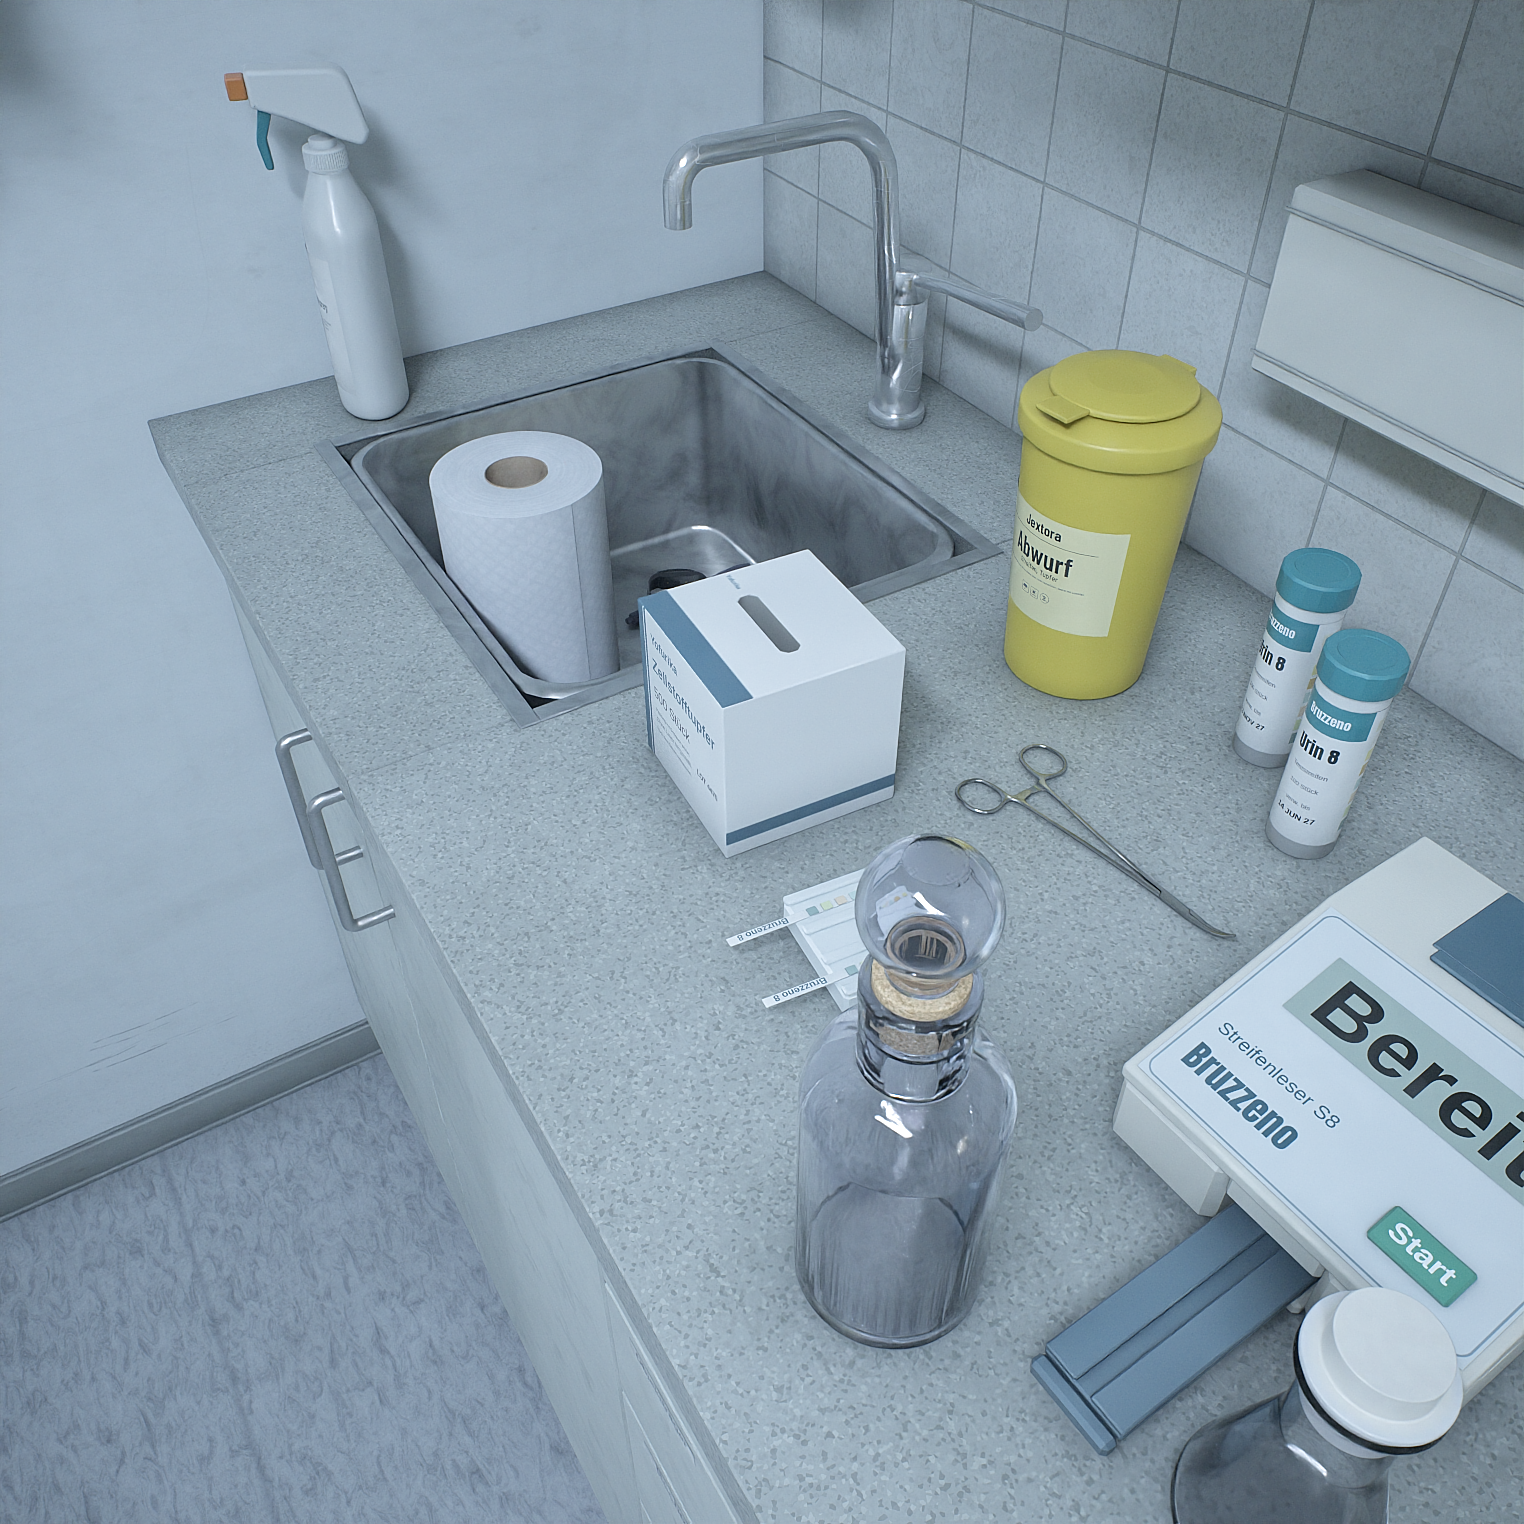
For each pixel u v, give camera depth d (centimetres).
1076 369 77.6
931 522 102.7
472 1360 145.9
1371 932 60.7
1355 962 59.9
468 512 94.2
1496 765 82.0
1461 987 58.3
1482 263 67.8
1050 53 95.0
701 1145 62.7
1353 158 77.9
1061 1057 66.3
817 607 75.6
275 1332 148.3
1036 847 77.0
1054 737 84.1
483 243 122.1
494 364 123.0
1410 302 71.9
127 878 141.4
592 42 116.9
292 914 156.0
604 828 78.3
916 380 111.6
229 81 99.0
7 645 120.6
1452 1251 51.7
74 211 103.9
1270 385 88.5
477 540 95.3
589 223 126.3
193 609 127.9
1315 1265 53.7
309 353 119.6
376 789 80.9
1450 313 70.2
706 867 76.0
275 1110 169.4
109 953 145.7
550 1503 135.2
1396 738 83.9
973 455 110.2
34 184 101.5
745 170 131.5
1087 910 73.4
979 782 80.9
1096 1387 52.4
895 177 100.2
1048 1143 62.7
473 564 97.0
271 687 124.4
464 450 100.7
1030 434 77.0
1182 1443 52.8
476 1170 116.5
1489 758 82.4
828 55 117.0
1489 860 76.1
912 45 107.2
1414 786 80.6
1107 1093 64.7
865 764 77.1
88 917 141.7
